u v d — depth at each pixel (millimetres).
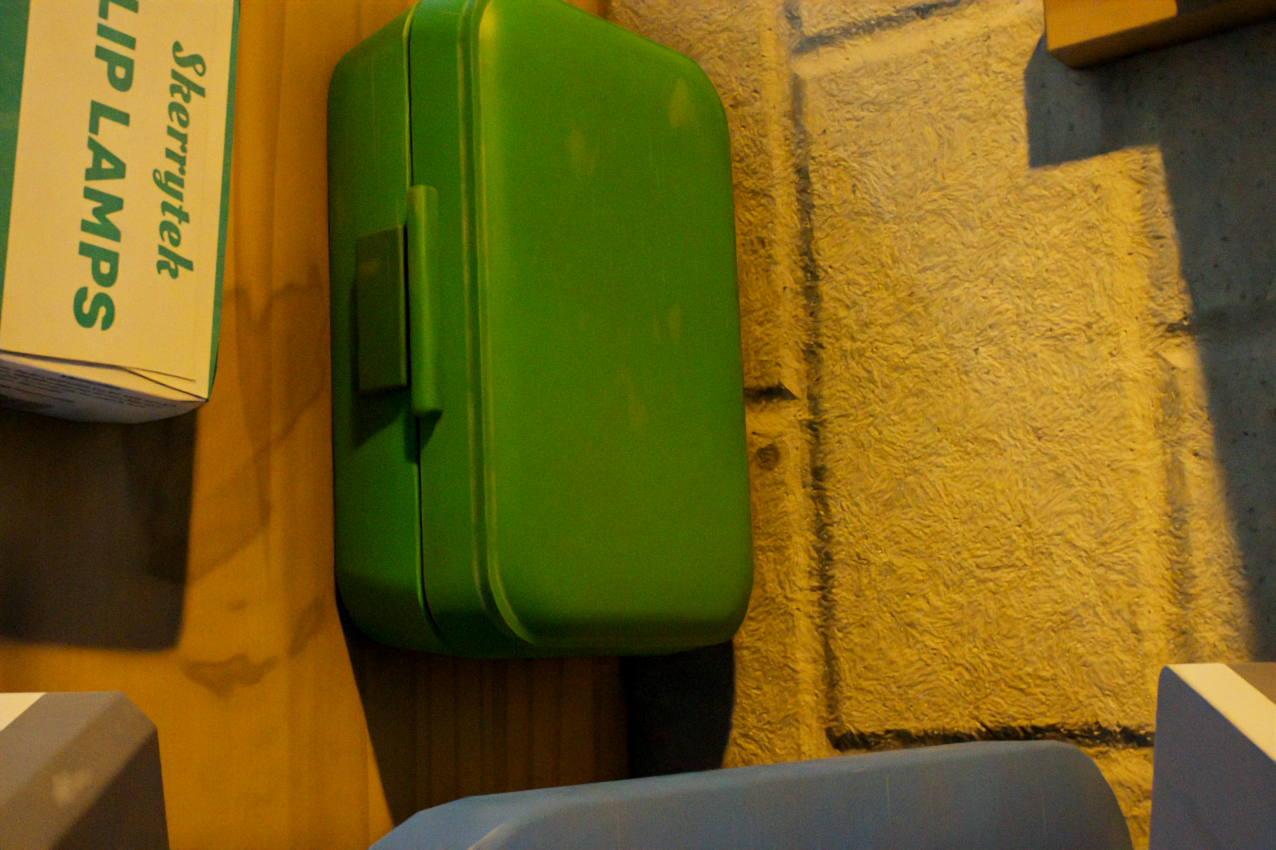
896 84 609
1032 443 562
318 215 554
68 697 94
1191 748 90
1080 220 561
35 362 414
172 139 455
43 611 457
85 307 427
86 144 433
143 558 484
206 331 456
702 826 334
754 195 641
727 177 608
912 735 576
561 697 616
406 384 514
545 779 604
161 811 95
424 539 506
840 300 613
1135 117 554
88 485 473
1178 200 542
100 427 479
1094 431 550
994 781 431
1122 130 556
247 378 522
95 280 430
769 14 646
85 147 433
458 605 501
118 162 440
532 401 509
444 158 519
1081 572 547
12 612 450
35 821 78
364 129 543
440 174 519
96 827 84
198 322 454
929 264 593
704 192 595
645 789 325
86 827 82
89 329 427
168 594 489
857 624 594
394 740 550
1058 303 562
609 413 537
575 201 537
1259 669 93
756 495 625
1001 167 581
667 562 550
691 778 351
